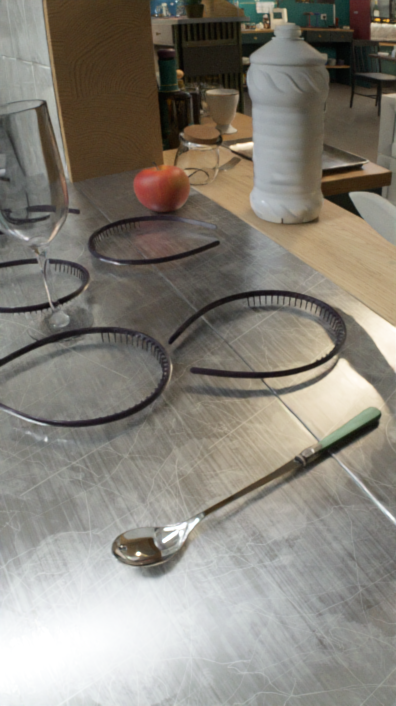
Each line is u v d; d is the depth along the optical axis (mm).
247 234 605
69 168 765
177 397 399
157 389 388
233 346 444
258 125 555
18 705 214
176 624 256
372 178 1101
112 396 402
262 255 564
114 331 450
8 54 1016
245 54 5989
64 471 346
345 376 408
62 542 301
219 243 572
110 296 513
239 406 388
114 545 285
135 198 709
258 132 562
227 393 400
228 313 481
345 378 406
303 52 484
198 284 522
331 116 4925
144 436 369
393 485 323
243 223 629
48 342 447
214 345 446
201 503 322
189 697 221
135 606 266
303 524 305
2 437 371
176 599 269
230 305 491
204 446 359
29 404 398
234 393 399
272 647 242
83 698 220
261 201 615
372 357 424
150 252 580
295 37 487
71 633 252
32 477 342
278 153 562
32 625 255
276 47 488
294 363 423
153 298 506
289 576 277
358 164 1103
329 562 283
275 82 502
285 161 567
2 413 391
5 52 1048
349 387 398
